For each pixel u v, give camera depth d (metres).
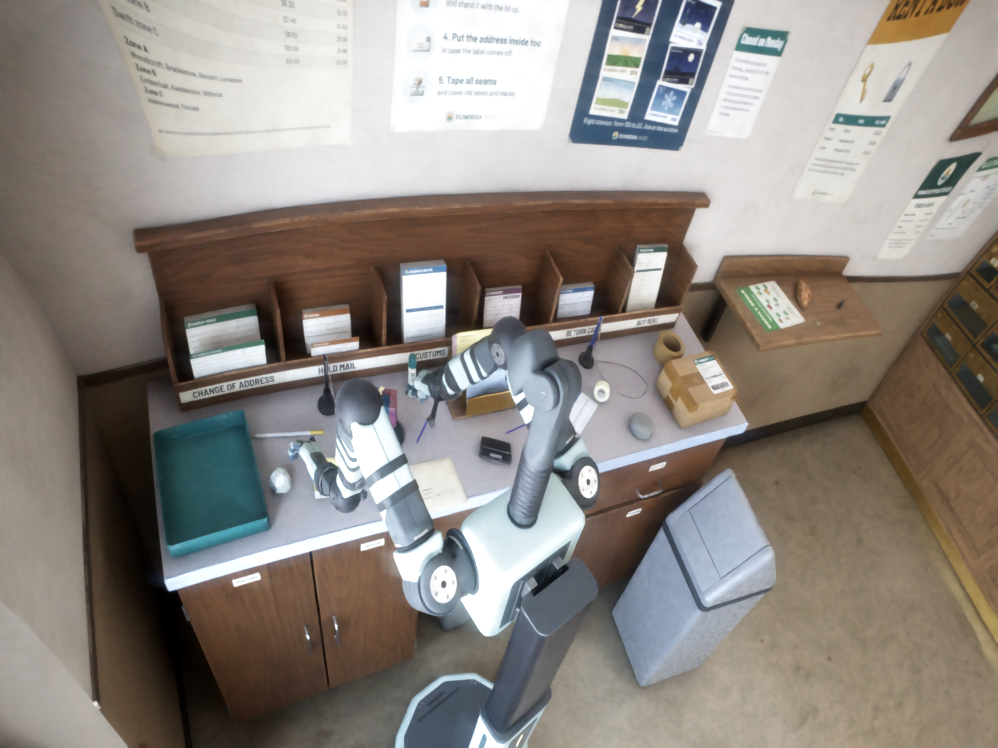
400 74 1.299
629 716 2.591
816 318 2.405
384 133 1.391
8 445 0.979
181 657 2.209
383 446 1.041
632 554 2.587
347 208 1.458
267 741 2.165
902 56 1.926
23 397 1.083
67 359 1.381
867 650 3.128
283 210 1.399
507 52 1.367
